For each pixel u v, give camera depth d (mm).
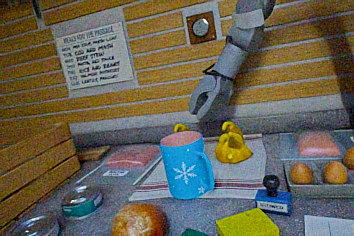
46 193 665
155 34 867
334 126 760
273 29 757
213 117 694
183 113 908
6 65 1089
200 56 836
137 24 873
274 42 761
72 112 1048
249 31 601
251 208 463
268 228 373
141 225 396
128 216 406
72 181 732
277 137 780
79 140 1060
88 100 1009
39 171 642
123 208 428
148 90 922
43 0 958
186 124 901
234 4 768
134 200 565
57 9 950
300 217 417
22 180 593
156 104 926
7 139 833
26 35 1020
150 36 874
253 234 367
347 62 719
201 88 658
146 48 884
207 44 820
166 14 839
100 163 836
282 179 540
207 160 481
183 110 901
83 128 1056
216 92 629
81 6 918
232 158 628
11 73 1092
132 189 618
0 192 539
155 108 931
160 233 404
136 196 574
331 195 450
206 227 435
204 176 532
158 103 923
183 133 591
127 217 405
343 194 443
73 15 936
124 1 866
